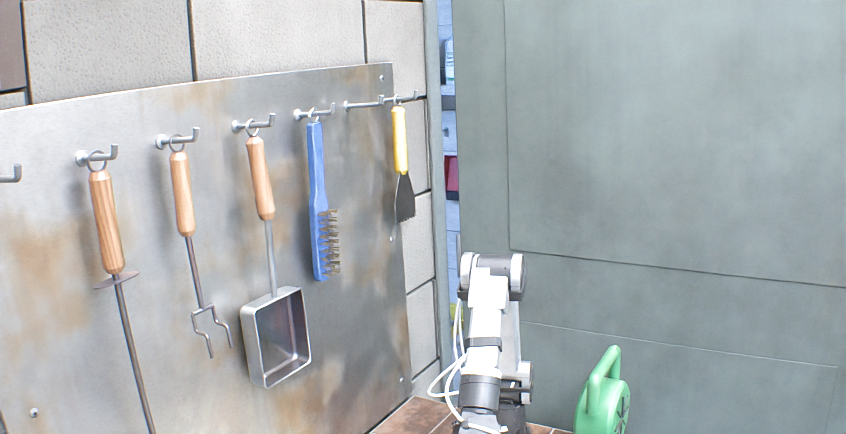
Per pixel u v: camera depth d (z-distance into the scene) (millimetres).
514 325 1113
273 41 989
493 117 1363
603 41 1213
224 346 944
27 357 665
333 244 1076
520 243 1404
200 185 880
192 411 895
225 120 908
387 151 1272
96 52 724
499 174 1389
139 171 789
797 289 1151
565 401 1447
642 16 1166
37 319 675
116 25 743
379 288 1291
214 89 884
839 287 1111
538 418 1492
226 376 951
